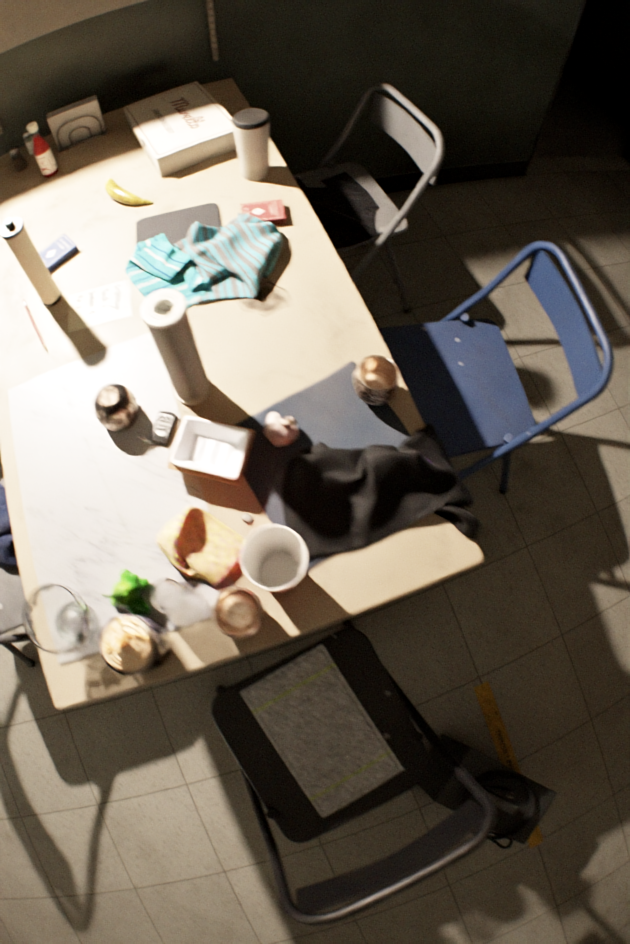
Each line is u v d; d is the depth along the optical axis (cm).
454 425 127.0
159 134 114.0
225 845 134.7
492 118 181.3
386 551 88.7
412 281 195.8
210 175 117.0
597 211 215.0
